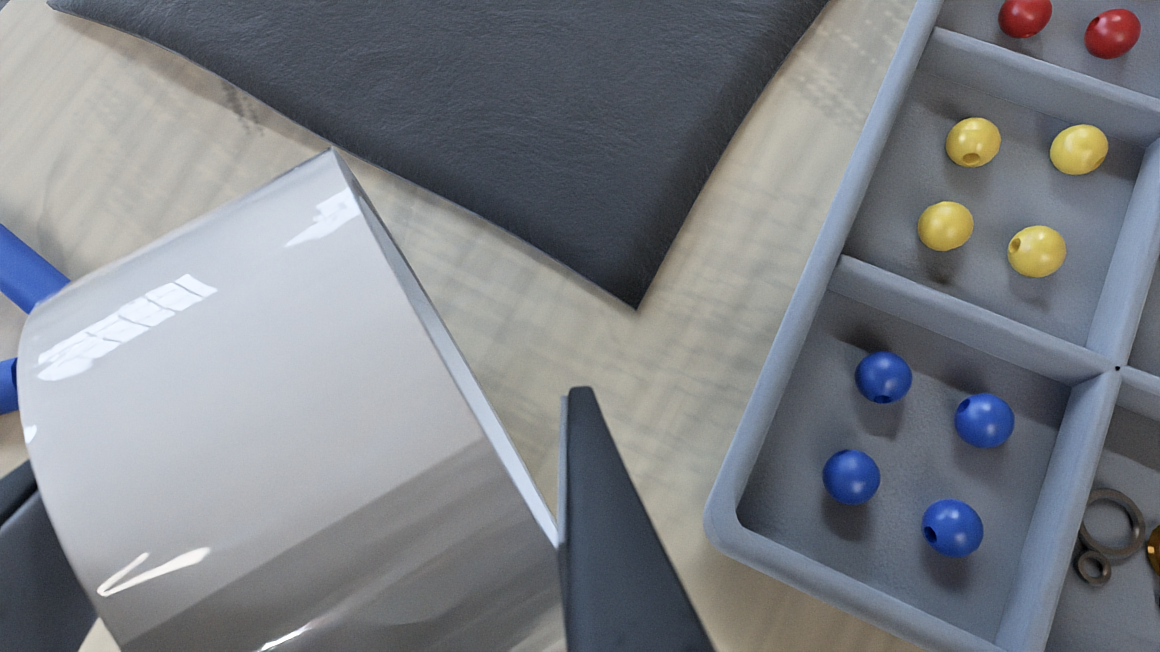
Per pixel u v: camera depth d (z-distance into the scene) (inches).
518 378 7.70
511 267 8.05
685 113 8.34
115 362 4.05
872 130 7.36
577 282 7.97
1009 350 7.07
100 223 8.44
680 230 8.08
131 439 3.86
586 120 8.37
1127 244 7.31
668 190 8.08
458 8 8.90
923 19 7.67
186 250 4.48
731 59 8.50
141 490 3.79
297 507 3.82
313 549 3.84
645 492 7.31
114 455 3.84
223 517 3.79
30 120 8.87
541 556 4.16
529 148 8.31
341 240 4.19
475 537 4.01
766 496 7.06
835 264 7.03
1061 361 6.84
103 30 9.19
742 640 6.90
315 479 3.84
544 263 8.05
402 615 4.02
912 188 7.87
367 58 8.72
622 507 3.45
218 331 4.04
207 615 3.78
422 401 3.91
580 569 3.15
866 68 8.53
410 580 3.97
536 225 8.03
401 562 3.94
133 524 3.76
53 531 4.02
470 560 4.03
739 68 8.47
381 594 3.95
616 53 8.60
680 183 8.10
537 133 8.35
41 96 8.96
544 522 6.57
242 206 4.69
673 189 8.08
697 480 7.32
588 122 8.36
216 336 4.03
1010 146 7.96
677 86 8.44
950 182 7.87
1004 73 7.77
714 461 7.37
